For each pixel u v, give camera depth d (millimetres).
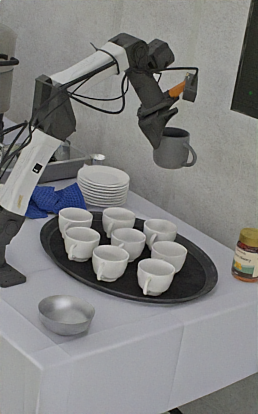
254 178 2590
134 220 2448
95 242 2291
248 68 1530
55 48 3185
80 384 1973
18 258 2297
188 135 2339
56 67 3195
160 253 2348
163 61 2287
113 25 2945
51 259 2317
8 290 2147
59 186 2748
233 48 2575
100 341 2002
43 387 1904
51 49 3204
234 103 1569
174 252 2348
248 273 2335
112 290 2175
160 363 2122
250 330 2308
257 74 1523
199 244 2519
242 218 2648
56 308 2057
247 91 1541
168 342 2110
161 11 2771
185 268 2364
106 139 3051
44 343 1964
